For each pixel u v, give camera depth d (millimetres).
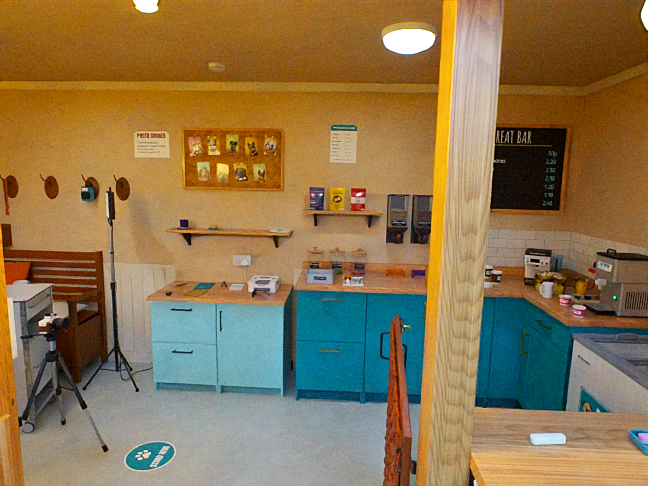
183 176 3546
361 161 3468
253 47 2526
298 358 3148
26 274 3635
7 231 3669
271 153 3485
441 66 843
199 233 3624
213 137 3483
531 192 3416
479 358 3082
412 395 3204
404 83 3348
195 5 1925
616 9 1850
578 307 2460
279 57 2722
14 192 3651
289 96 3427
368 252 3569
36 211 3675
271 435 2767
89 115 3535
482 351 3066
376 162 3463
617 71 2837
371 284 3103
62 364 2471
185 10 1985
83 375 3536
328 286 3033
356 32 2235
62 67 3058
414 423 2941
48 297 2981
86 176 3608
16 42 2492
